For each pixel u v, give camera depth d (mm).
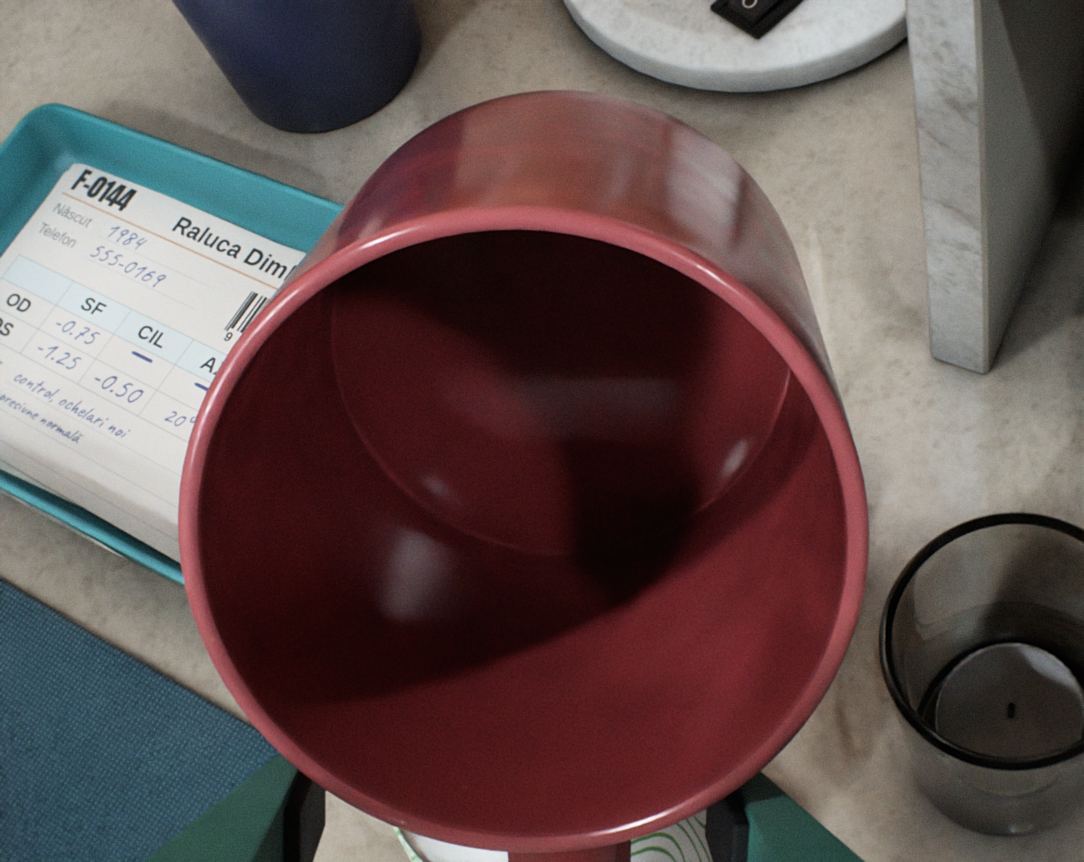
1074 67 509
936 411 525
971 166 441
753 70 577
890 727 484
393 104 620
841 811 476
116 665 538
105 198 621
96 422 578
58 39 672
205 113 637
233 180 588
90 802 519
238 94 624
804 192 569
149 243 607
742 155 580
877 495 516
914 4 399
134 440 571
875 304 545
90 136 618
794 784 482
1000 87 430
